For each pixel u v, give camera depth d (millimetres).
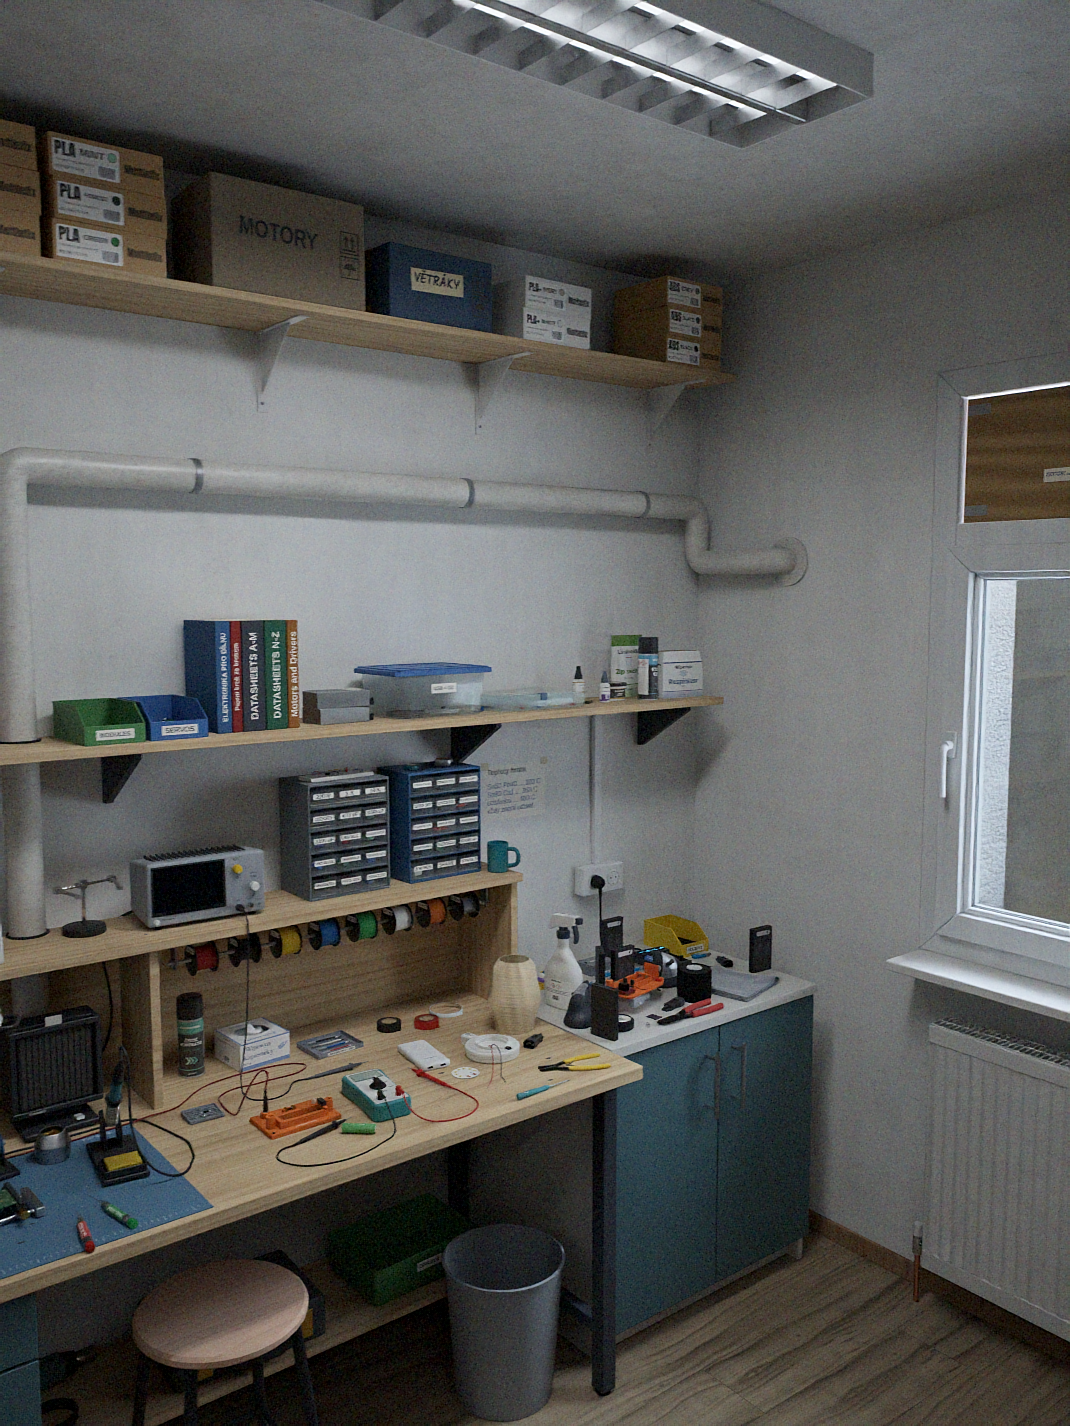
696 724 3609
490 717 2820
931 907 3002
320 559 2774
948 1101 2863
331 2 1656
